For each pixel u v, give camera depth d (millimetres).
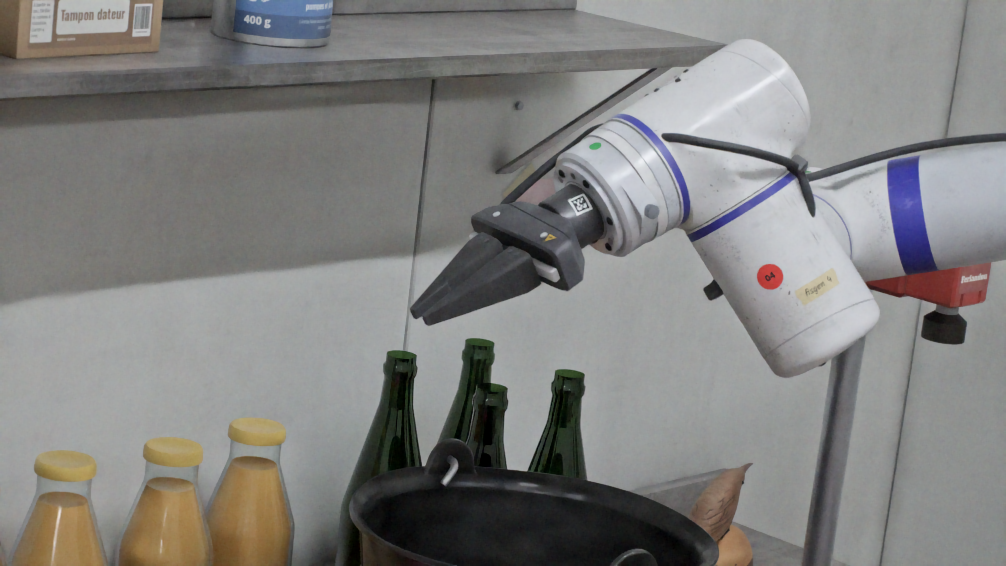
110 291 2342
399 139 2572
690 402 3038
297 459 2573
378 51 2255
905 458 3393
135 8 2081
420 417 2694
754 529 3200
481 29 2470
